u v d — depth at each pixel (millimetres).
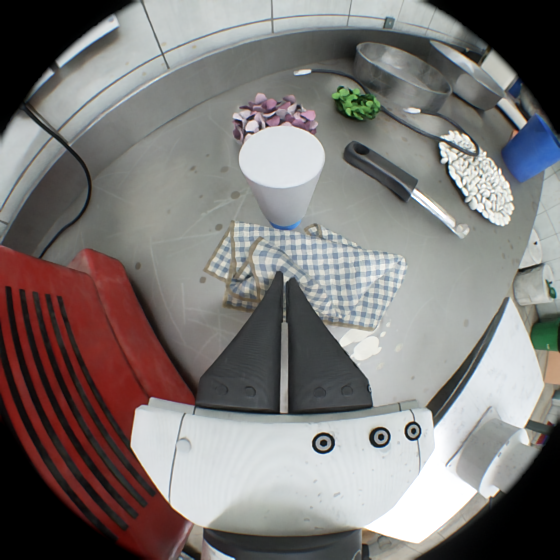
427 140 273
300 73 295
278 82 298
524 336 224
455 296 226
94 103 170
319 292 161
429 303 225
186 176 259
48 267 96
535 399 194
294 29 227
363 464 53
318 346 95
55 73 78
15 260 65
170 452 55
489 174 244
